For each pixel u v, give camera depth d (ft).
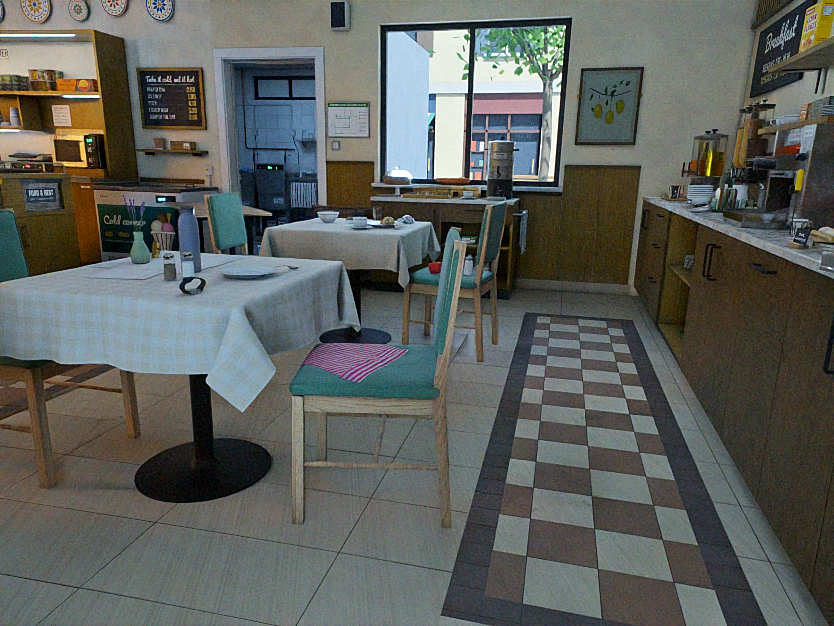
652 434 8.697
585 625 5.075
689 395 10.227
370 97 18.589
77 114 21.067
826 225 7.497
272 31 18.845
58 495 6.878
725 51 16.131
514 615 5.160
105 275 6.551
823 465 4.939
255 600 5.281
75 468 7.470
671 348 12.607
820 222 7.504
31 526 6.312
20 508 6.628
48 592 5.379
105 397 9.665
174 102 20.115
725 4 15.901
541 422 9.009
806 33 11.129
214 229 12.653
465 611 5.190
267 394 9.890
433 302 16.731
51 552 5.906
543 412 9.376
